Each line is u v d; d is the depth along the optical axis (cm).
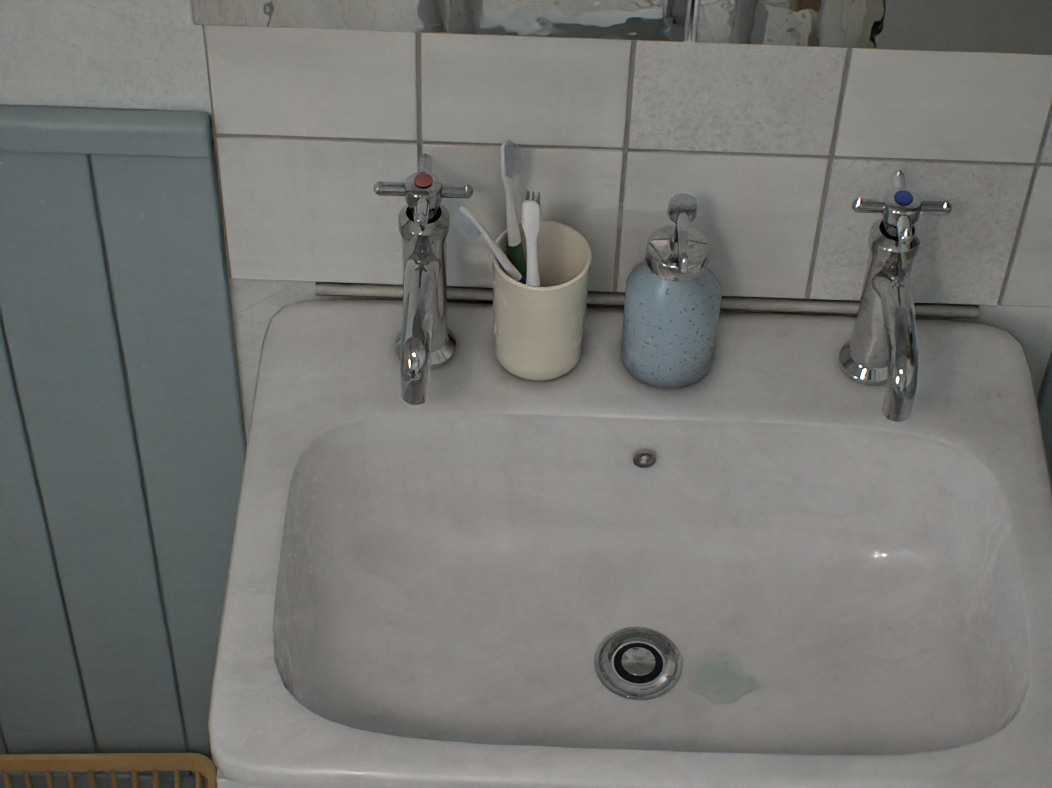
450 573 172.9
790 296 173.3
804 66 155.8
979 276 171.1
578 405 167.1
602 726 164.3
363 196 166.3
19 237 170.4
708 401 167.6
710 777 145.5
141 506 195.1
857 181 164.0
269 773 145.4
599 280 172.5
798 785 145.3
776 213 166.6
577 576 173.2
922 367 170.6
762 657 168.8
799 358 170.9
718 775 145.6
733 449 168.9
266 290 175.6
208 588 204.1
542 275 169.0
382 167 164.0
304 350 170.1
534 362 166.6
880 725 164.4
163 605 207.0
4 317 177.2
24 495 194.3
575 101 158.8
